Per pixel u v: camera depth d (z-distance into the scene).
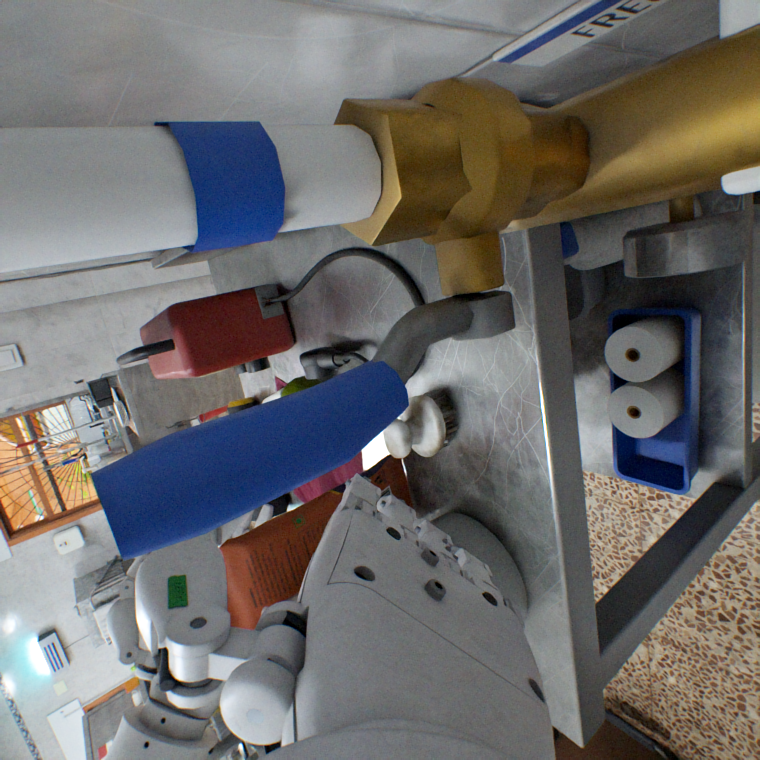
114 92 0.152
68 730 6.327
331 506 0.383
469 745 0.066
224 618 0.117
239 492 0.073
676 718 1.364
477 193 0.092
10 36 0.112
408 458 0.436
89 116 0.166
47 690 6.164
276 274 0.542
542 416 0.296
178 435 0.075
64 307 1.478
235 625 0.350
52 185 0.056
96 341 1.537
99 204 0.060
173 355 0.508
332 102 0.201
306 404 0.083
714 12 0.187
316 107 0.203
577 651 0.343
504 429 0.326
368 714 0.089
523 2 0.147
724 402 0.552
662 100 0.102
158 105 0.168
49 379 1.473
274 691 0.099
